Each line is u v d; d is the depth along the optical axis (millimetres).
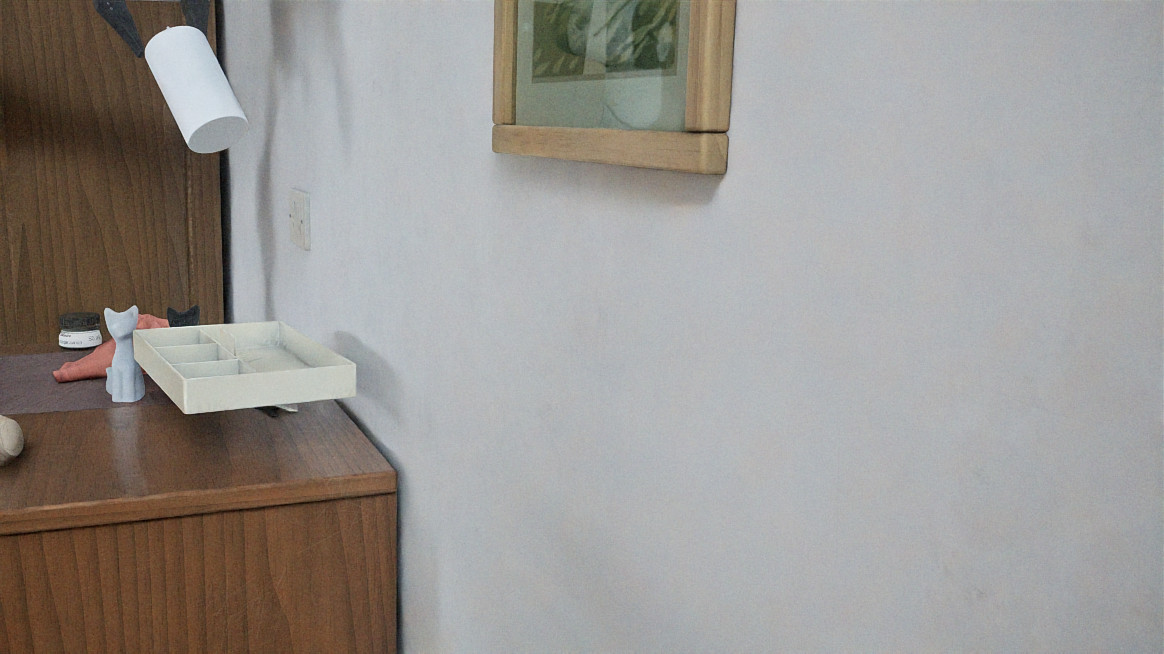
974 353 391
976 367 390
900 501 431
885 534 440
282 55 1660
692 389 576
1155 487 327
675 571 602
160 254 2270
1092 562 349
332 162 1368
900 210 423
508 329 823
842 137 453
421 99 1003
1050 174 357
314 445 1169
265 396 1063
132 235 2241
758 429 520
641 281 623
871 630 451
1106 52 335
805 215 479
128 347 1309
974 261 389
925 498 418
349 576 1102
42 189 2158
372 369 1225
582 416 706
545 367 760
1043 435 364
